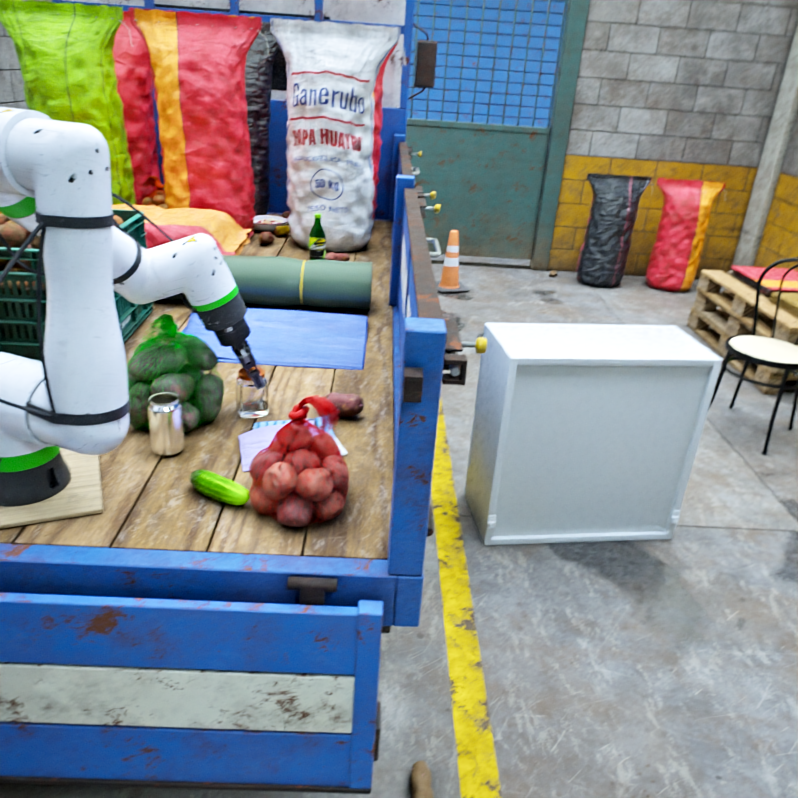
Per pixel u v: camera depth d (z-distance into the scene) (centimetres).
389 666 210.6
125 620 112.3
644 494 269.0
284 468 123.8
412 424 104.7
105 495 132.1
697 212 573.8
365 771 124.7
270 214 369.3
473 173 607.0
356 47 280.9
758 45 564.4
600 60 567.6
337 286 229.5
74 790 169.5
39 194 101.4
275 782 125.9
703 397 252.3
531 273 628.2
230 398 172.2
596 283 597.6
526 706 200.6
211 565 116.3
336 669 116.7
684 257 587.4
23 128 100.8
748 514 297.9
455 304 532.7
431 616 230.8
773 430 372.4
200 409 157.0
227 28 280.8
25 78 275.0
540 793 176.7
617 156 599.7
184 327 213.4
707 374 249.3
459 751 186.0
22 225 119.6
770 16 555.6
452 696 202.0
